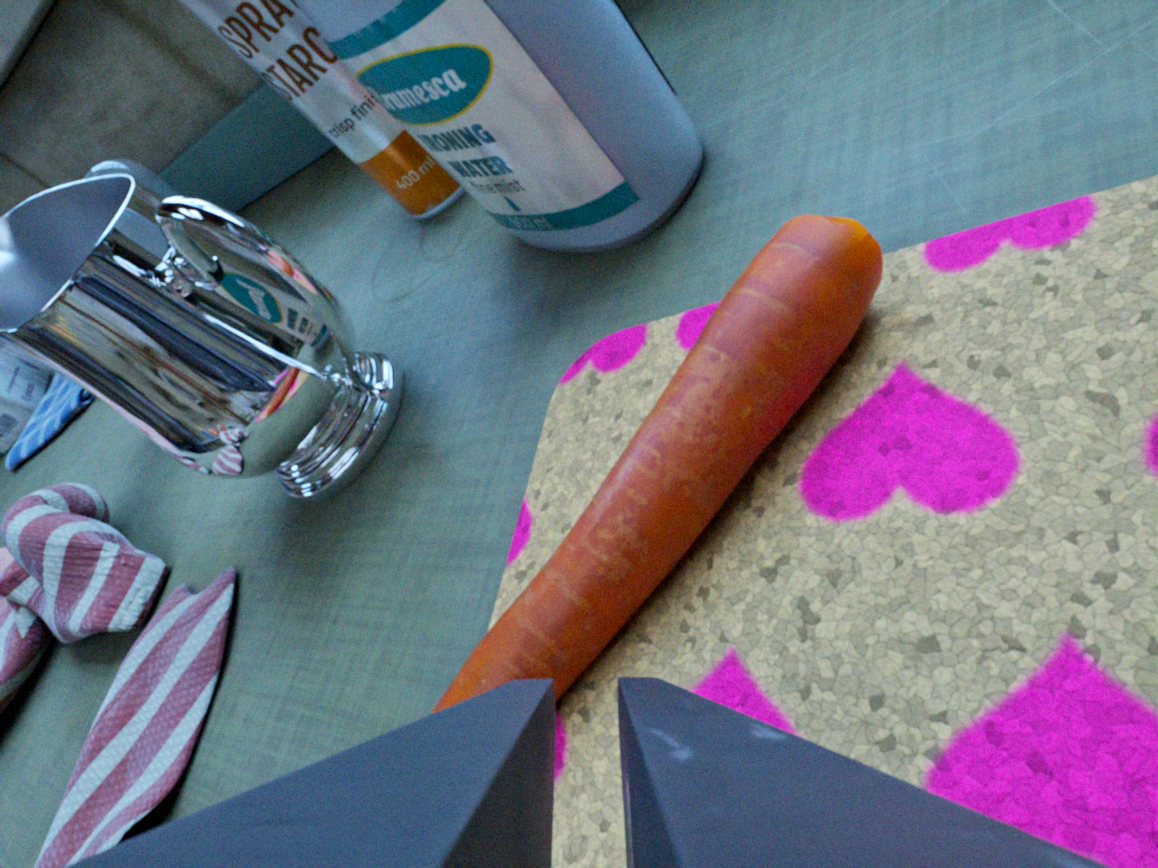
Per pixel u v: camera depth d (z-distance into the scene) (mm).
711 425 146
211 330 227
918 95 191
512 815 58
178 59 530
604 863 138
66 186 245
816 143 207
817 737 125
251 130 542
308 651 237
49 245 251
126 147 633
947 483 133
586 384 213
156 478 417
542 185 223
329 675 224
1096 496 117
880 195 182
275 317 239
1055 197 151
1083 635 109
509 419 232
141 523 395
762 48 249
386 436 275
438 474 242
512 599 188
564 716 160
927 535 131
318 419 254
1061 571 115
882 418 148
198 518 350
